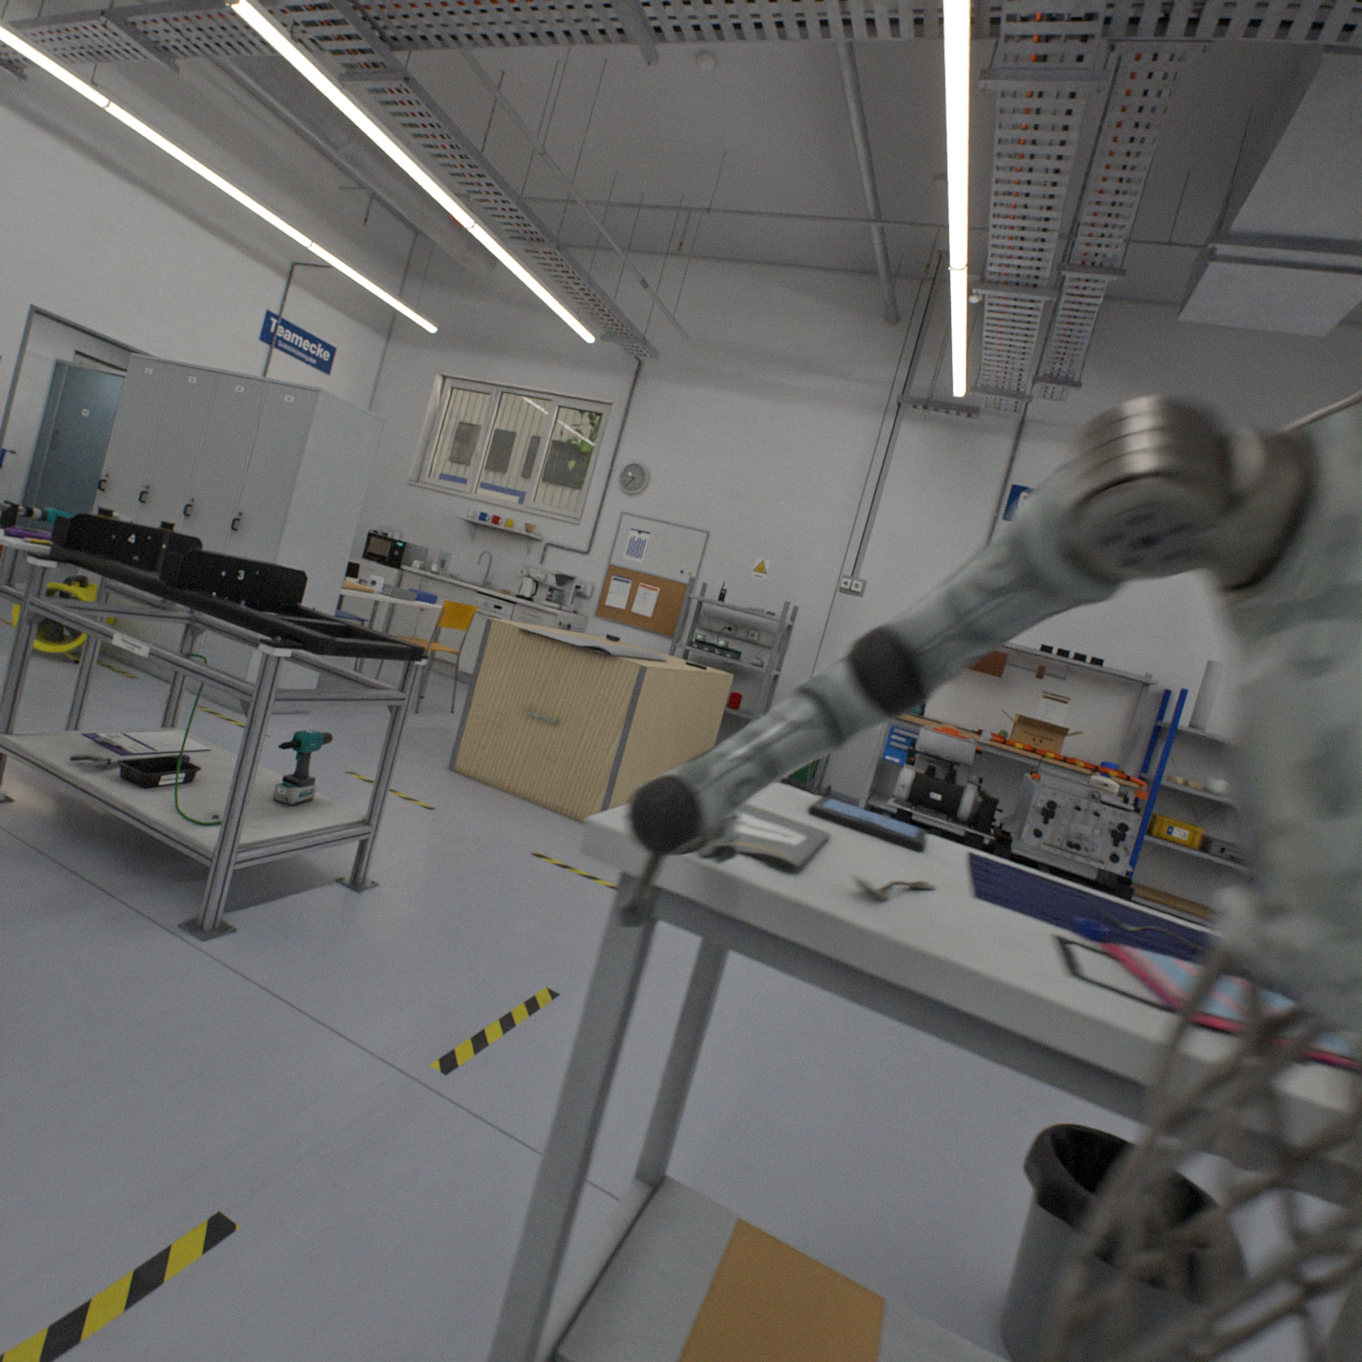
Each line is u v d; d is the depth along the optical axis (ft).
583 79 17.200
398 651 7.675
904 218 19.151
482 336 26.957
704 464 23.766
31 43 13.631
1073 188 16.338
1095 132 14.615
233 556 7.891
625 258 18.234
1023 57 13.376
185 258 21.163
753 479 23.190
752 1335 3.523
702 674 15.517
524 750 13.476
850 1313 3.793
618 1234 3.895
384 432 28.242
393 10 10.883
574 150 20.142
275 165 22.760
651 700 13.338
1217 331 19.143
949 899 2.938
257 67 15.786
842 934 2.384
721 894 2.526
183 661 6.915
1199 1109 2.153
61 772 7.432
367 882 8.465
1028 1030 2.187
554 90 17.866
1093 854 11.544
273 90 16.340
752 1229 4.173
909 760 12.944
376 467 28.275
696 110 17.224
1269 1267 0.942
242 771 6.584
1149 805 17.610
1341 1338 0.816
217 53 13.189
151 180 19.851
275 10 11.559
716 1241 4.024
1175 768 18.832
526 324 26.343
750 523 23.145
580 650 13.204
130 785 7.473
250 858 6.877
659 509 24.206
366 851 8.339
